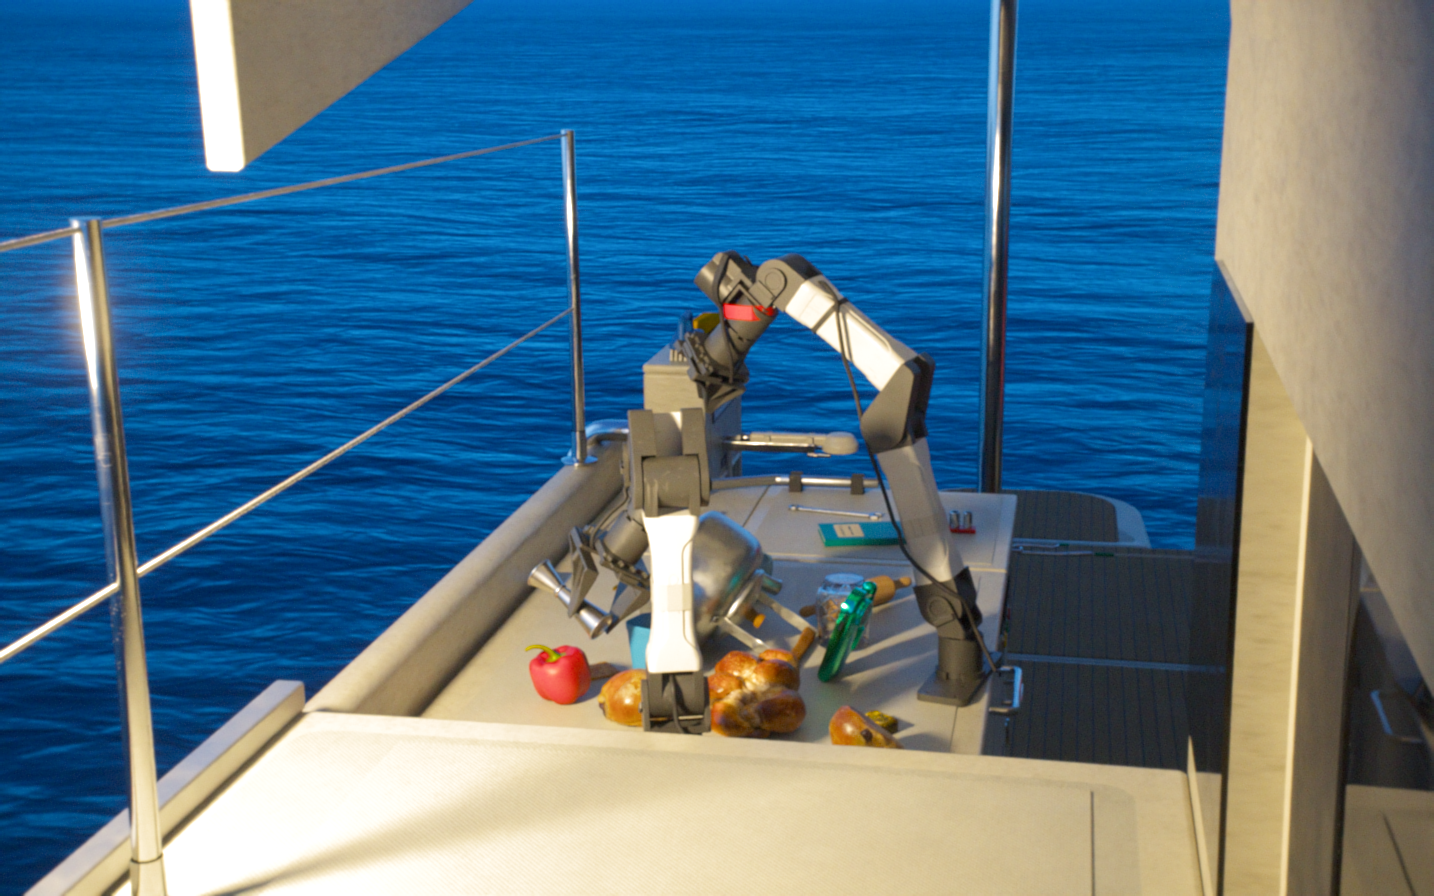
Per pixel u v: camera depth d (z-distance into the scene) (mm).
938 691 2521
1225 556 1515
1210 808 1600
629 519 2468
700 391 2718
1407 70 787
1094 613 7957
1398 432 772
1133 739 6647
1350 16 950
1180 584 8323
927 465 2542
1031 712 6896
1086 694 7063
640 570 2482
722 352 2612
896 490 2542
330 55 2258
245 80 2036
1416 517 726
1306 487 1410
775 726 2380
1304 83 1165
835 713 2284
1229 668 1479
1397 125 812
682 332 3675
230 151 2035
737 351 2610
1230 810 1505
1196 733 1789
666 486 2168
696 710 2234
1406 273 770
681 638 2212
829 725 2285
